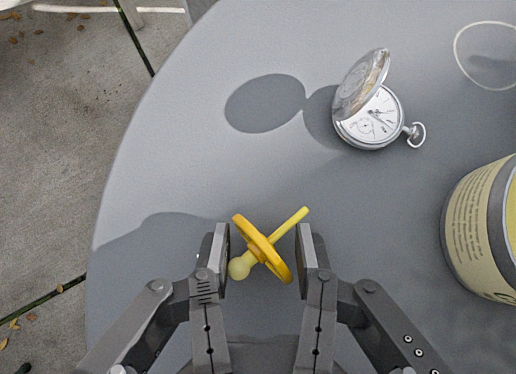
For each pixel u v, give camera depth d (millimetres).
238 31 227
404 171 208
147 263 198
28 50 1012
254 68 222
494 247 146
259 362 106
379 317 119
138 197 206
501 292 157
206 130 214
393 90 218
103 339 112
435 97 217
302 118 215
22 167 937
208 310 118
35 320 855
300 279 158
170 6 1033
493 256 148
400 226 202
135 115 216
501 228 140
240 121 215
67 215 910
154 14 1028
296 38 226
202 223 203
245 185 207
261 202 205
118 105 970
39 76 993
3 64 1003
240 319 192
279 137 213
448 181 207
